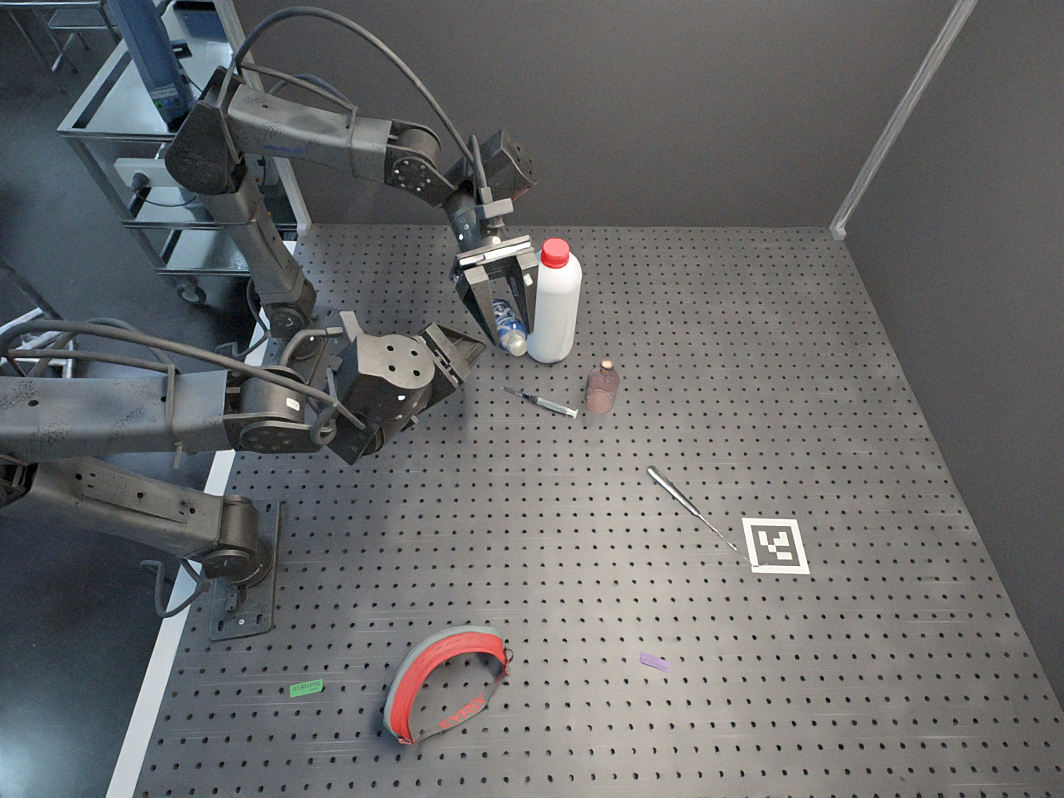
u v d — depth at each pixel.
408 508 0.880
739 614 0.811
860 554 0.864
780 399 1.012
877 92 1.021
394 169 0.701
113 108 1.688
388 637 0.780
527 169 0.727
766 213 1.226
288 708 0.731
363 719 0.727
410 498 0.889
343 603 0.802
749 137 1.083
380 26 0.913
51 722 1.463
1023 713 0.757
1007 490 0.837
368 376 0.501
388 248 1.184
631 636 0.790
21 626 1.581
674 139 1.082
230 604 0.779
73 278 2.267
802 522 0.889
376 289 1.122
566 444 0.949
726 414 0.991
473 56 0.952
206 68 1.821
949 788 0.710
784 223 1.249
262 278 0.853
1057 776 0.721
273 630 0.780
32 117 2.815
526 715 0.735
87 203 2.502
